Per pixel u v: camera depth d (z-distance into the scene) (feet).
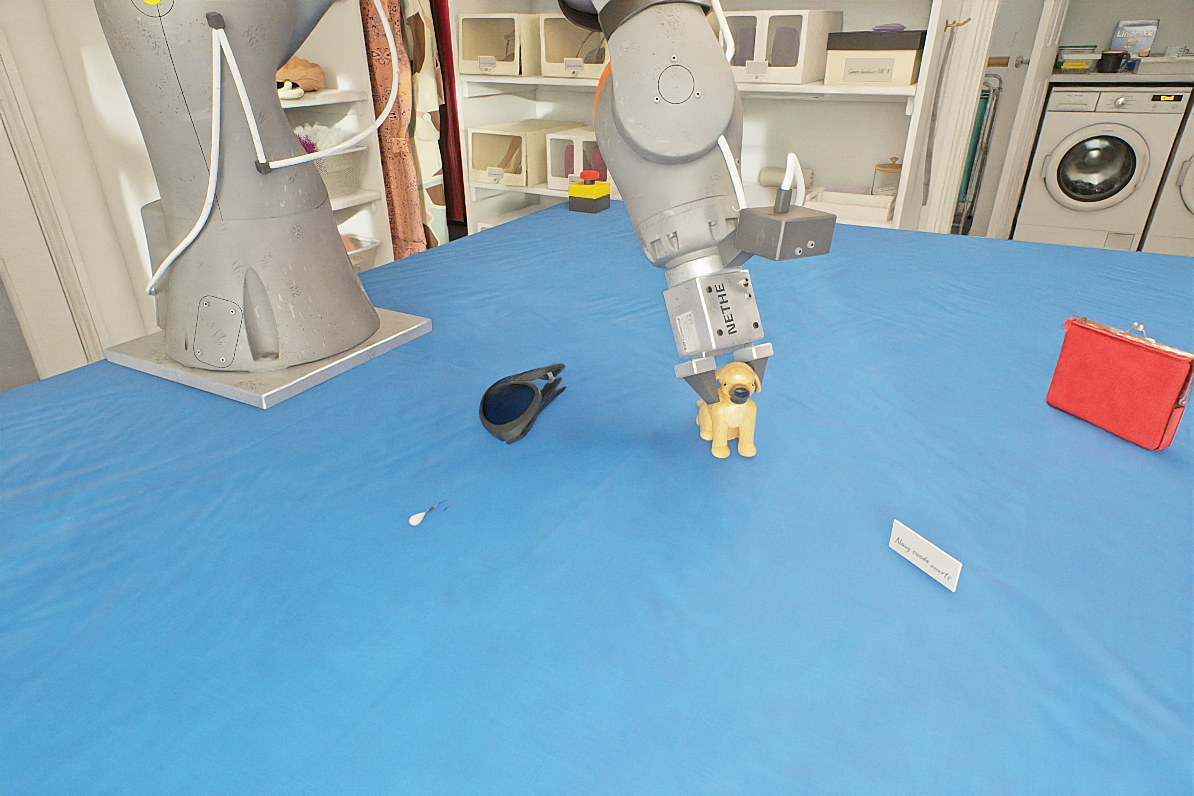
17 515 2.032
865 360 2.954
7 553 1.888
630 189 2.178
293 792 1.296
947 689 1.492
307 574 1.803
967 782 1.313
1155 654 1.582
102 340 7.012
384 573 1.803
